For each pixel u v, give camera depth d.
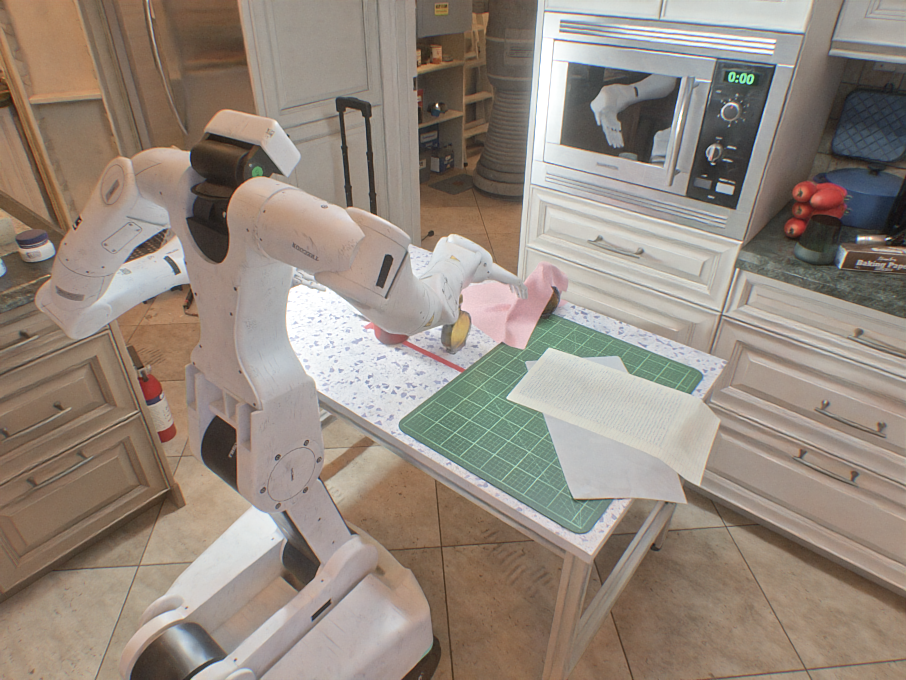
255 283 0.848
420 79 4.581
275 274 0.870
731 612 1.659
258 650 1.132
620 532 1.885
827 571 1.764
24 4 2.765
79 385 1.549
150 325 2.882
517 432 1.240
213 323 0.914
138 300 1.153
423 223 3.886
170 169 0.866
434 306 0.919
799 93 1.372
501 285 1.760
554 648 1.225
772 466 1.703
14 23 2.789
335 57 2.602
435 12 2.932
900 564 1.584
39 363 1.453
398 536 1.875
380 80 2.858
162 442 2.212
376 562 1.372
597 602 1.450
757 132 1.372
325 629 1.231
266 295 0.882
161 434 2.191
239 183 0.802
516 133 4.011
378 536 1.875
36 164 3.229
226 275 0.842
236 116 0.835
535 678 1.514
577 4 1.504
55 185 3.112
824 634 1.603
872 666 1.530
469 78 5.008
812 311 1.454
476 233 3.757
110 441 1.678
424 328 0.928
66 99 2.933
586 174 1.693
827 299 1.418
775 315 1.521
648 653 1.565
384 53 2.777
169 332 2.831
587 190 1.711
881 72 1.642
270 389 0.922
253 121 0.817
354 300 0.808
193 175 0.862
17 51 2.800
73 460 1.613
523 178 4.106
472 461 1.173
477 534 1.881
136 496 1.811
